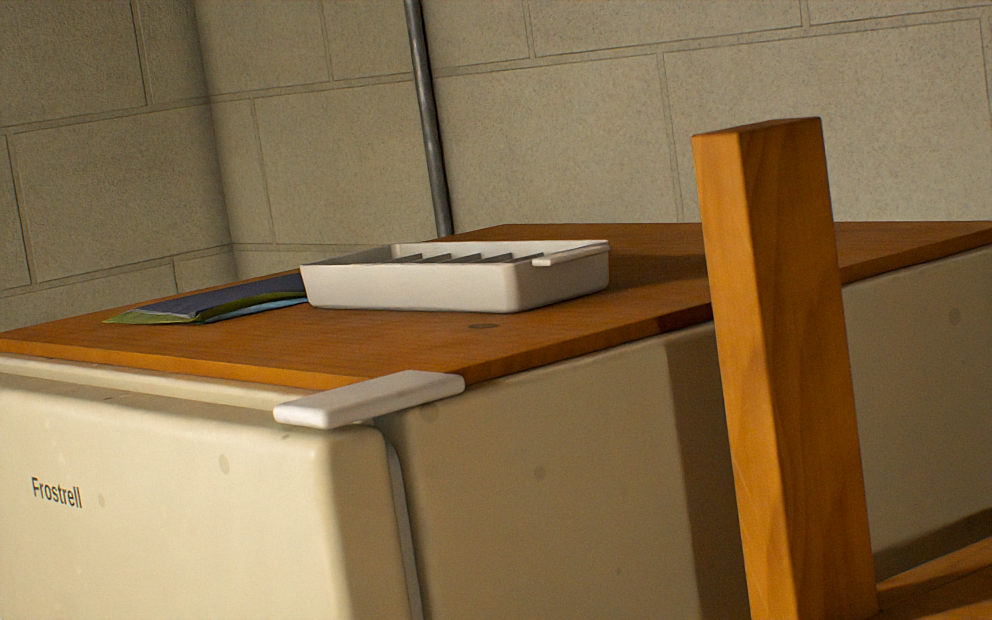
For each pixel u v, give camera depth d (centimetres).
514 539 121.0
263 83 257.5
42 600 150.1
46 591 149.1
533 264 139.6
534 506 121.8
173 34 266.3
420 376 119.6
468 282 142.1
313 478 113.4
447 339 132.6
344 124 243.9
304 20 246.6
